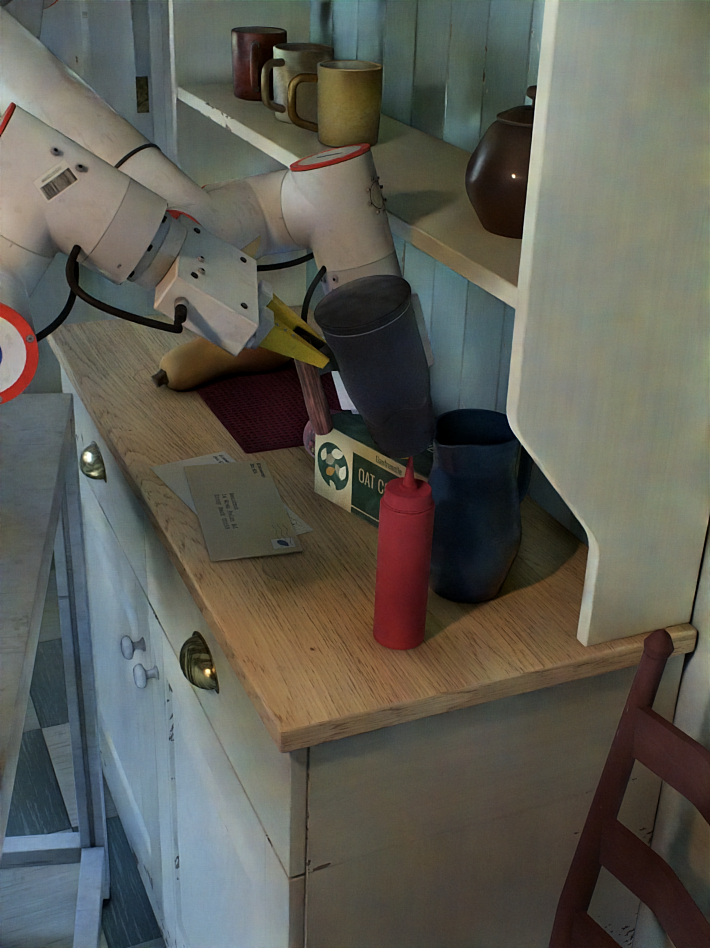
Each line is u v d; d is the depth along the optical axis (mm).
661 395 1132
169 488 1521
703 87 1006
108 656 2054
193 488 1515
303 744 1122
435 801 1247
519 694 1229
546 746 1278
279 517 1454
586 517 1161
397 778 1211
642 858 1175
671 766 1141
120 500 1735
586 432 1116
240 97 1810
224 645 1245
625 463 1151
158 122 3164
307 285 2137
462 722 1214
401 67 1674
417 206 1286
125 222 937
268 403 1759
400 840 1252
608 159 1000
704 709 1290
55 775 2360
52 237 938
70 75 1131
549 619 1282
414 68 1643
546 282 1027
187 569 1352
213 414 1727
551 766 1295
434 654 1219
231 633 1241
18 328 844
